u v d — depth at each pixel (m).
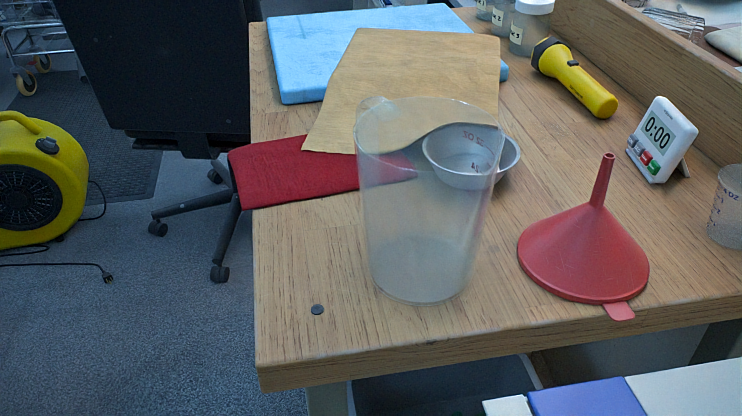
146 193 2.162
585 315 0.482
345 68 0.826
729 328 0.616
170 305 1.707
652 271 0.523
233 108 1.405
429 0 1.925
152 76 1.354
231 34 1.254
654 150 0.634
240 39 1.261
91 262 1.863
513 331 0.475
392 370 0.478
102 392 1.467
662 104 0.634
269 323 0.478
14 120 1.753
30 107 2.738
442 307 0.490
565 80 0.795
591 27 0.888
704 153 0.679
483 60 0.844
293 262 0.538
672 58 0.714
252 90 0.834
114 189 2.182
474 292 0.504
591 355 1.271
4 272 1.830
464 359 0.487
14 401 1.449
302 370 0.457
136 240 1.949
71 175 1.808
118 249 1.913
